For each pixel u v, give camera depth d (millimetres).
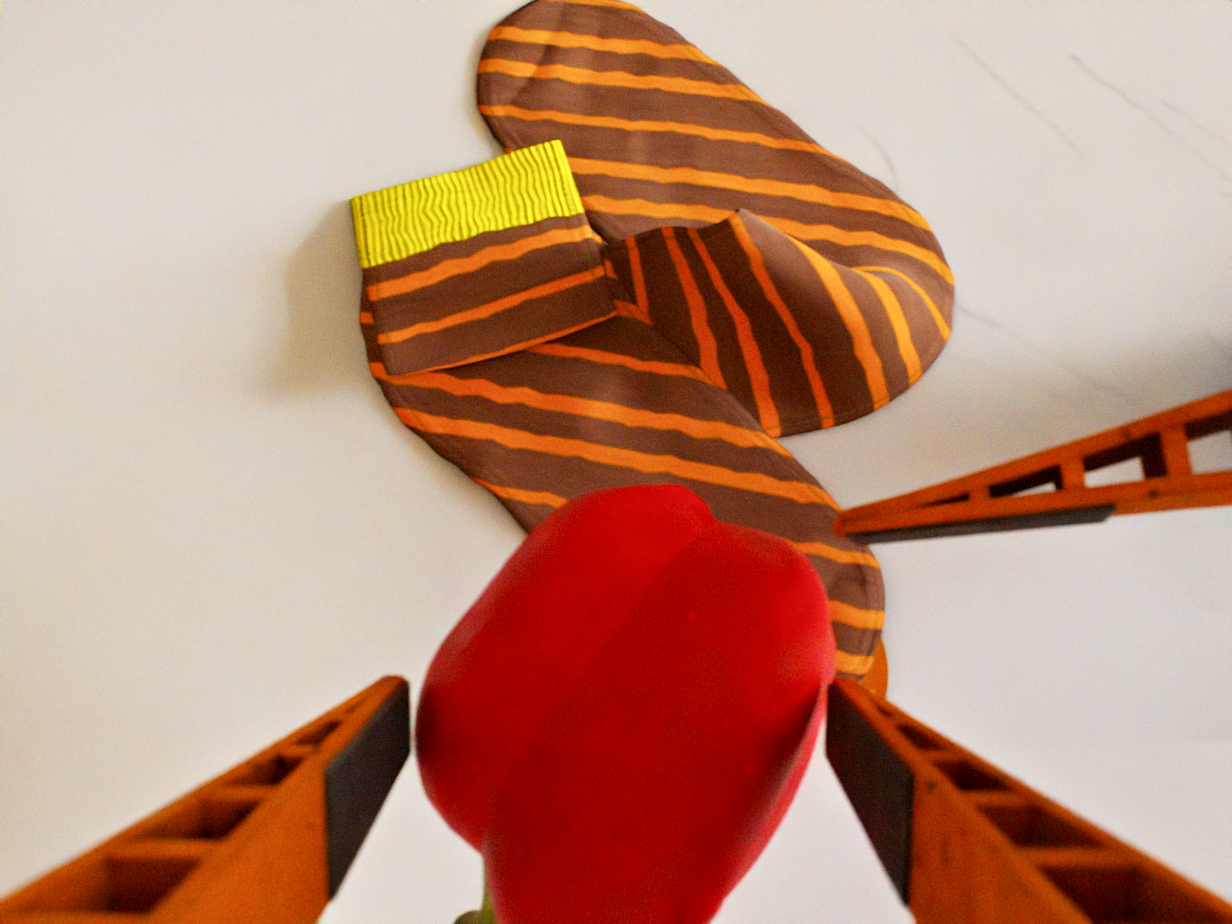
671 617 136
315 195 277
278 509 256
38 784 241
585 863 122
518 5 290
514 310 250
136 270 273
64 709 245
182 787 240
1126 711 237
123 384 265
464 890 232
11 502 258
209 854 84
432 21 289
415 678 244
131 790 240
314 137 281
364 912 232
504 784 132
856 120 277
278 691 244
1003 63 280
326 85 285
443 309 254
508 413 255
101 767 241
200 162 281
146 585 252
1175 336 259
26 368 267
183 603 251
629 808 123
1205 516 247
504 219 262
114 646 248
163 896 84
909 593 245
